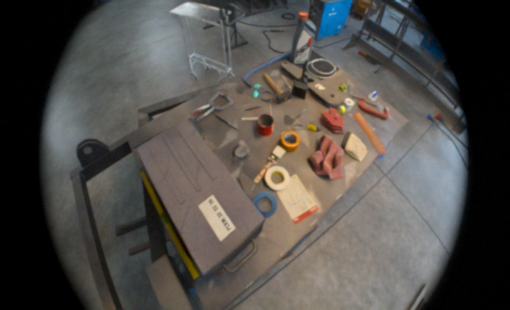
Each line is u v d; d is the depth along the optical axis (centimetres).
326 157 103.4
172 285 69.3
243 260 73.5
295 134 111.1
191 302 68.8
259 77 144.9
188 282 86.2
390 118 126.4
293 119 122.5
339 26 357.9
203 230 71.0
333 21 339.0
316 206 94.8
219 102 130.8
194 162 85.7
